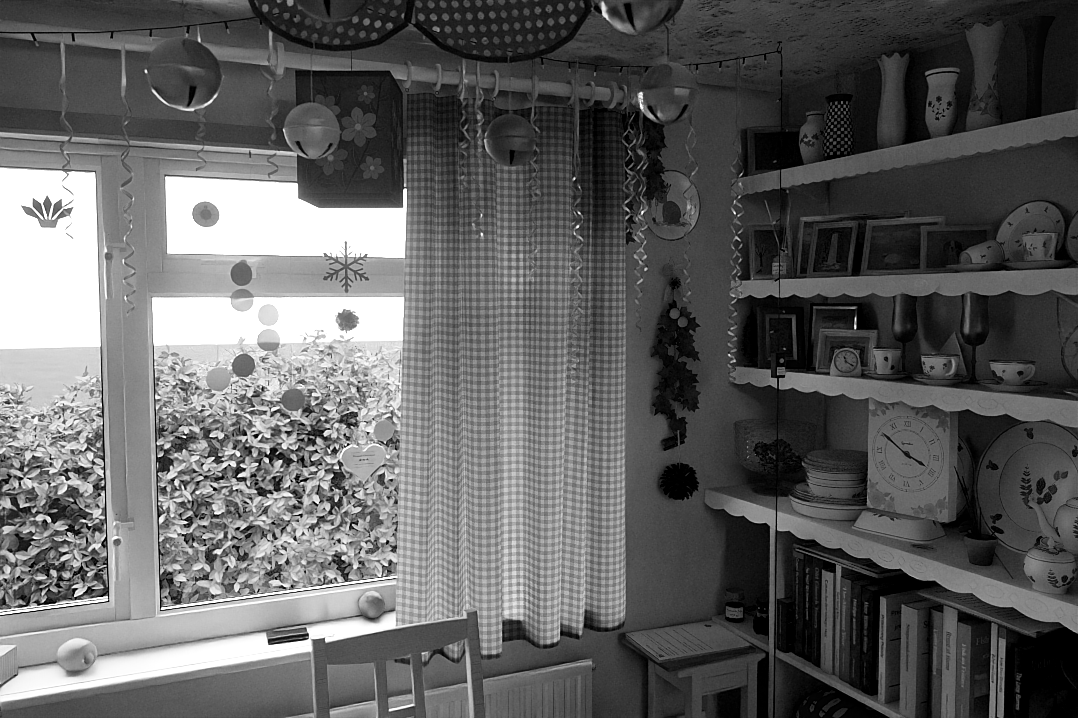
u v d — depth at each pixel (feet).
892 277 7.086
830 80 8.613
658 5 1.977
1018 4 6.457
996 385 6.294
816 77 8.536
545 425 7.705
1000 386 6.285
